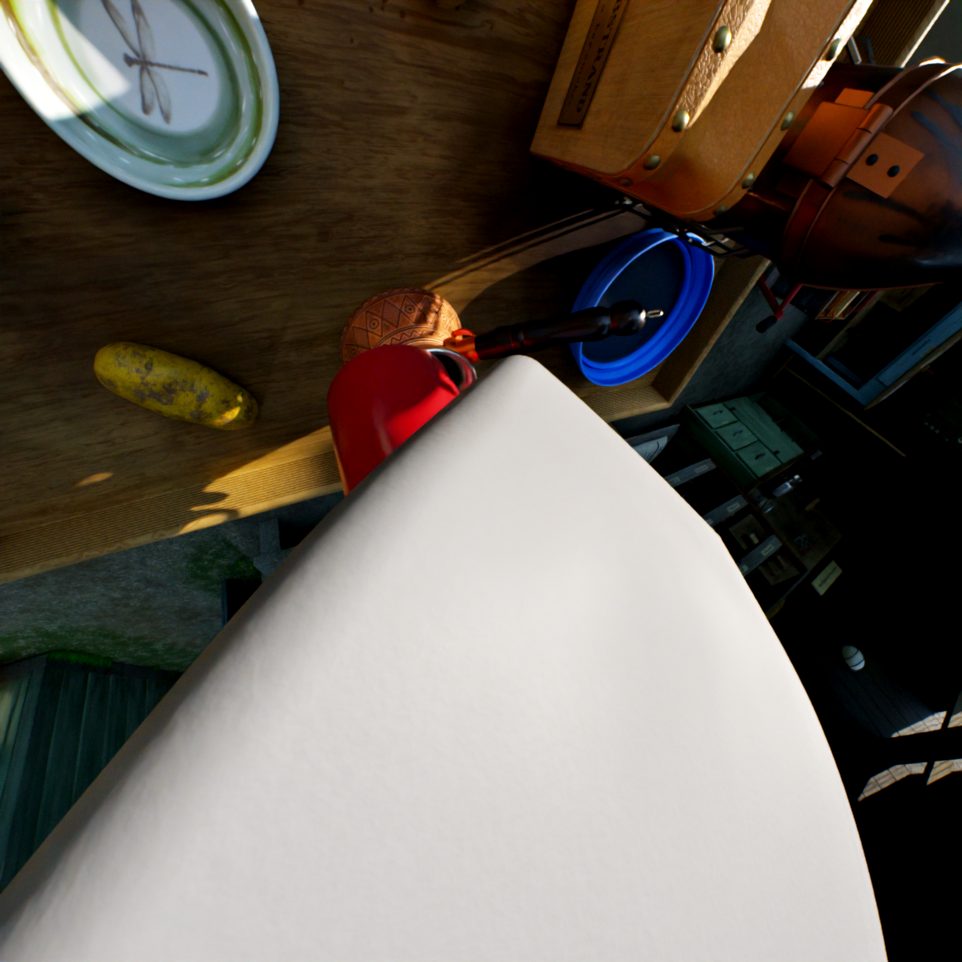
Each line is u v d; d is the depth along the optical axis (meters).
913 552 2.230
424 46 0.129
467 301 0.263
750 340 2.186
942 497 2.009
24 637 1.340
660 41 0.085
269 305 0.198
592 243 0.261
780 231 0.135
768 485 2.667
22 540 0.218
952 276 0.106
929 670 1.968
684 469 2.247
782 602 1.830
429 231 0.206
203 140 0.119
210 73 0.105
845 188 0.103
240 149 0.125
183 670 2.586
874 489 2.415
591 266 0.280
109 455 0.217
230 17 0.093
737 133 0.099
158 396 0.176
